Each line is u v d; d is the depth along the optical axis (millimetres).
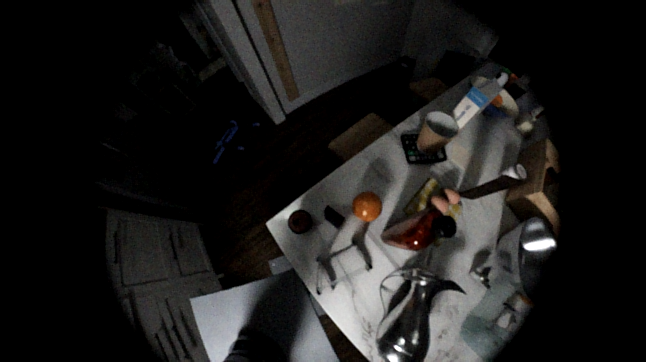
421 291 245
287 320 344
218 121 1971
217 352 309
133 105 1763
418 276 262
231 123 1717
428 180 369
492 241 295
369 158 425
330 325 988
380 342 209
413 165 402
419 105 1247
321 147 1531
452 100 478
